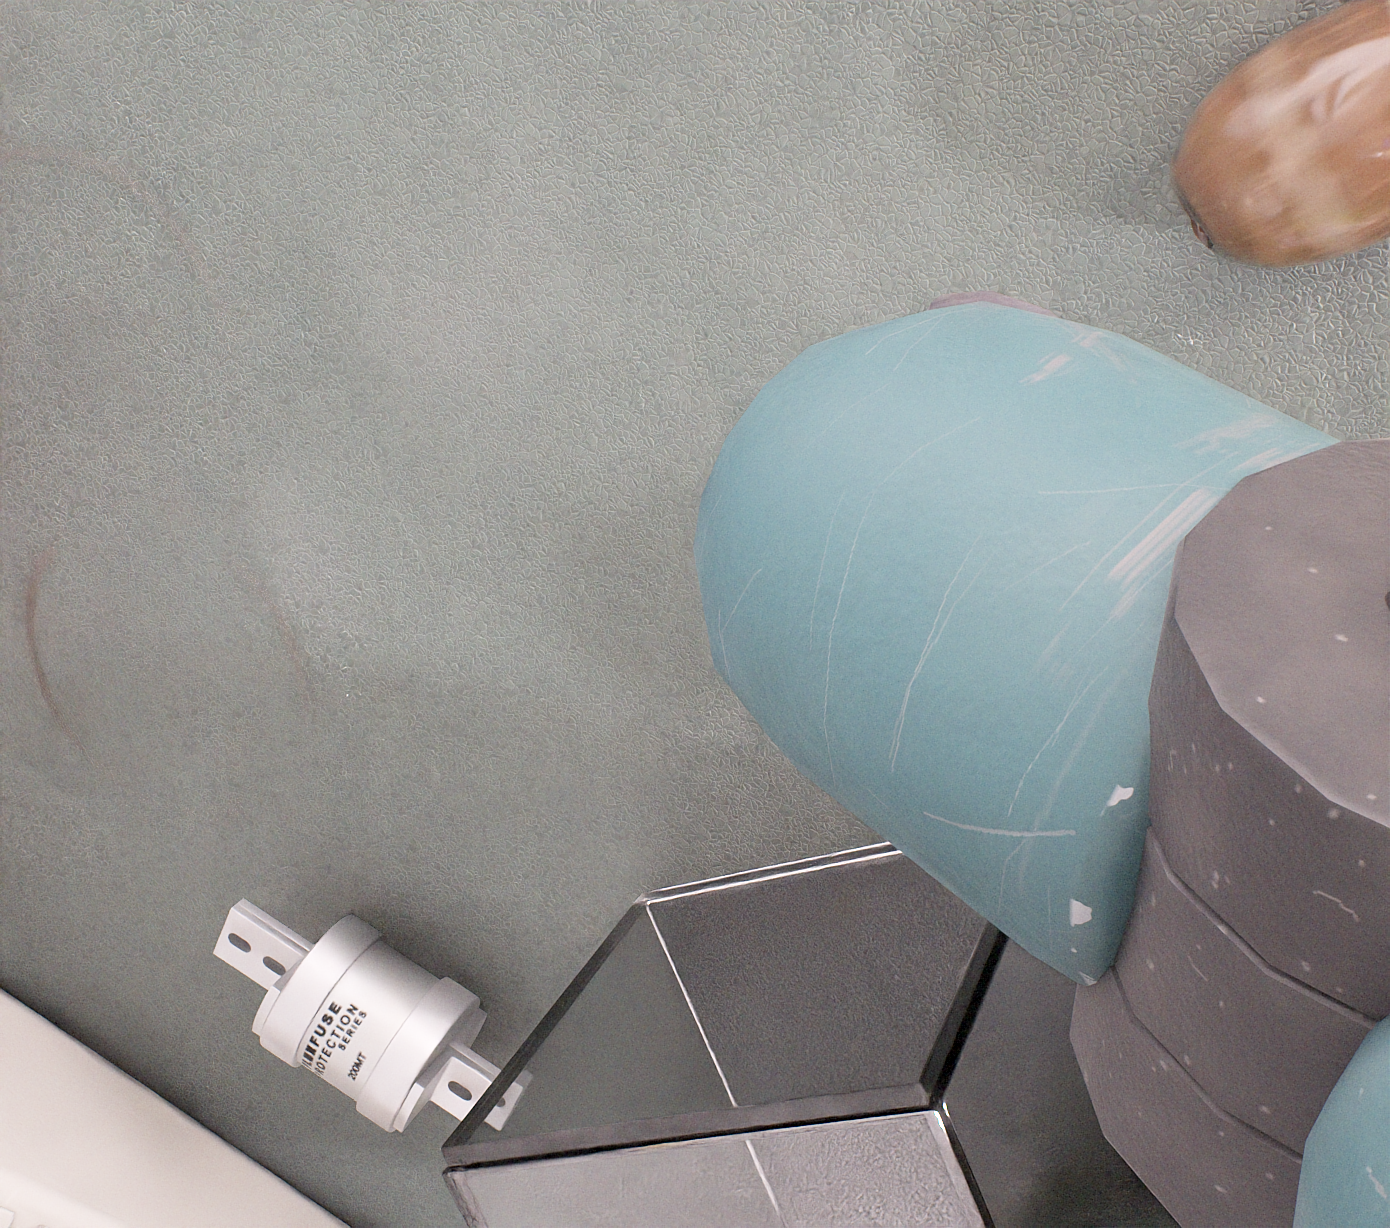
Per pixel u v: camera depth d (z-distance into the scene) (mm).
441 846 328
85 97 295
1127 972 87
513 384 285
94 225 304
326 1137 370
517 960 332
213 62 283
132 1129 367
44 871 371
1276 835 73
